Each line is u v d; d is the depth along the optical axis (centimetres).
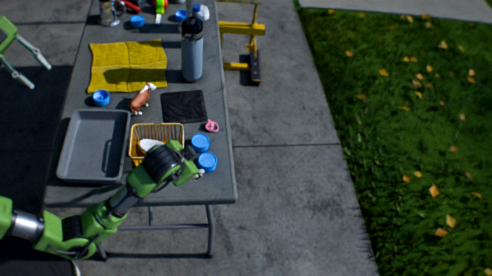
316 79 285.9
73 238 93.0
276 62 292.7
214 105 155.6
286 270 194.8
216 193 131.2
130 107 142.3
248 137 245.7
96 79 157.3
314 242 206.1
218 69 168.8
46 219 91.3
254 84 272.9
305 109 265.8
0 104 240.4
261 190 223.0
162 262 190.4
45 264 155.7
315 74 289.2
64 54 276.0
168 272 187.5
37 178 210.5
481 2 402.3
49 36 287.3
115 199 93.1
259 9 334.5
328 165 238.8
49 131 231.7
